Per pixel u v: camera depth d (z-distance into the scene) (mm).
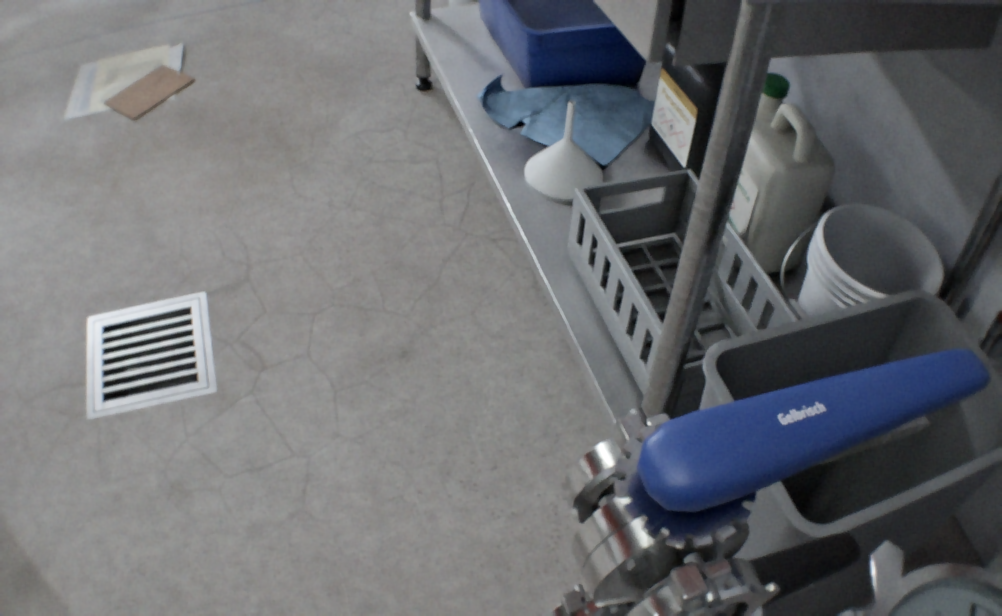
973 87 1081
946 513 884
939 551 1246
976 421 880
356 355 1467
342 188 1766
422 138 1898
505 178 1496
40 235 1630
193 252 1616
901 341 976
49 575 1127
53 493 1226
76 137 1869
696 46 813
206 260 1603
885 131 1302
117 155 1822
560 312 1293
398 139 1891
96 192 1730
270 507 1253
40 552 1151
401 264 1622
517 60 1684
